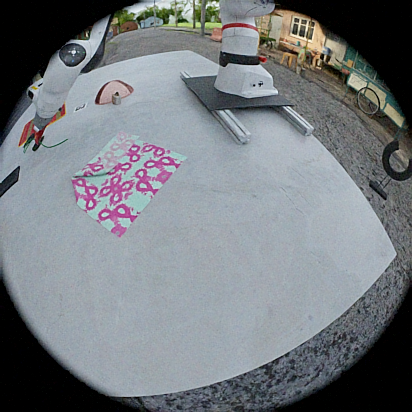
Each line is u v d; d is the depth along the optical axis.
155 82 0.682
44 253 0.270
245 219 0.331
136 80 0.716
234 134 0.443
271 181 0.381
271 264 0.287
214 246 0.302
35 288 0.227
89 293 0.244
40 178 0.376
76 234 0.299
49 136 0.488
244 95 0.521
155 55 1.072
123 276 0.267
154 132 0.462
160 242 0.302
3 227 0.285
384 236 0.312
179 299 0.254
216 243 0.305
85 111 0.563
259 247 0.303
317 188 0.378
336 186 0.385
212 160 0.407
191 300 0.254
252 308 0.248
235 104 0.490
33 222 0.304
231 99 0.509
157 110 0.529
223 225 0.323
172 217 0.328
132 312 0.237
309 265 0.284
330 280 0.267
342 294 0.251
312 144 0.468
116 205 0.336
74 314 0.219
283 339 0.218
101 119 0.515
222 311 0.246
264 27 5.801
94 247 0.289
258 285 0.268
